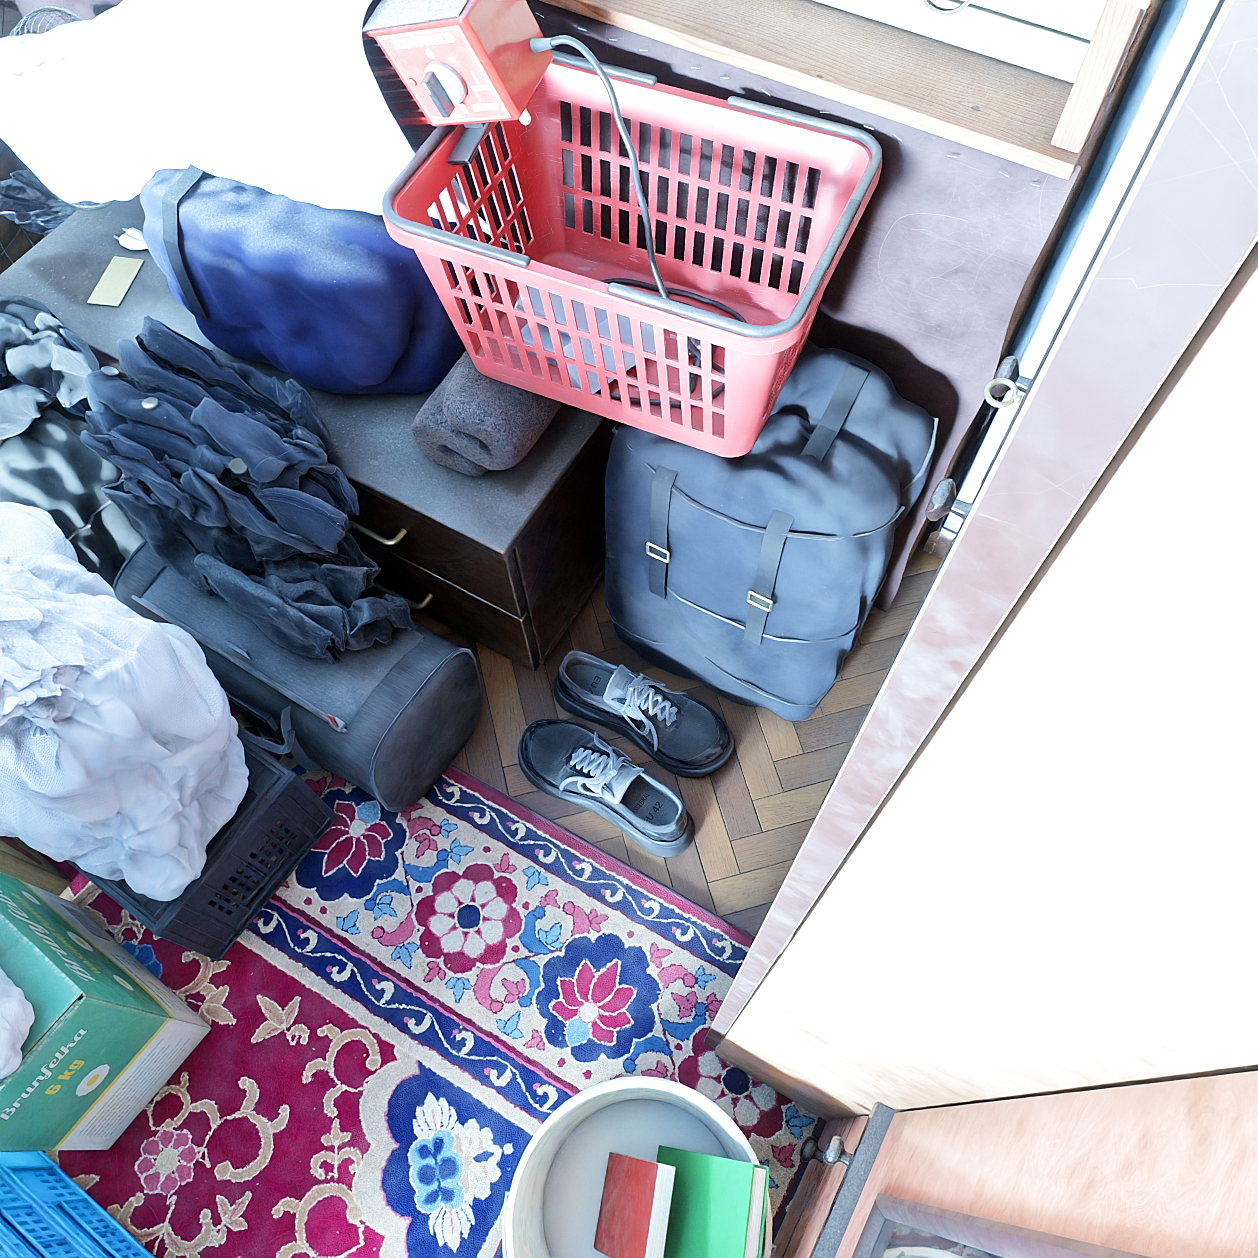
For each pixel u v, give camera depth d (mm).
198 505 1213
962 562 223
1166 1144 405
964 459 1831
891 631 1668
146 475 1184
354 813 1525
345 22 916
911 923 449
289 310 1193
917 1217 688
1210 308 147
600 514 1511
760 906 1461
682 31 999
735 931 1439
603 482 1459
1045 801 291
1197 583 189
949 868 372
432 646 1398
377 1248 1261
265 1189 1293
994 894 370
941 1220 630
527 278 916
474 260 926
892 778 336
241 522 1221
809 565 1177
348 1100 1341
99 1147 1289
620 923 1446
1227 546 178
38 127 1250
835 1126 1197
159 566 1445
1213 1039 373
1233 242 136
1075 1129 502
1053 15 909
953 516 1647
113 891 1272
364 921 1450
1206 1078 400
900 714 297
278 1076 1355
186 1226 1274
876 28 998
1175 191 135
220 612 1412
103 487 1303
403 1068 1359
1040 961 402
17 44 1242
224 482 1210
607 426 1372
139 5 1056
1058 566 206
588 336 984
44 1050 1062
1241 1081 374
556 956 1425
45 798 971
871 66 970
